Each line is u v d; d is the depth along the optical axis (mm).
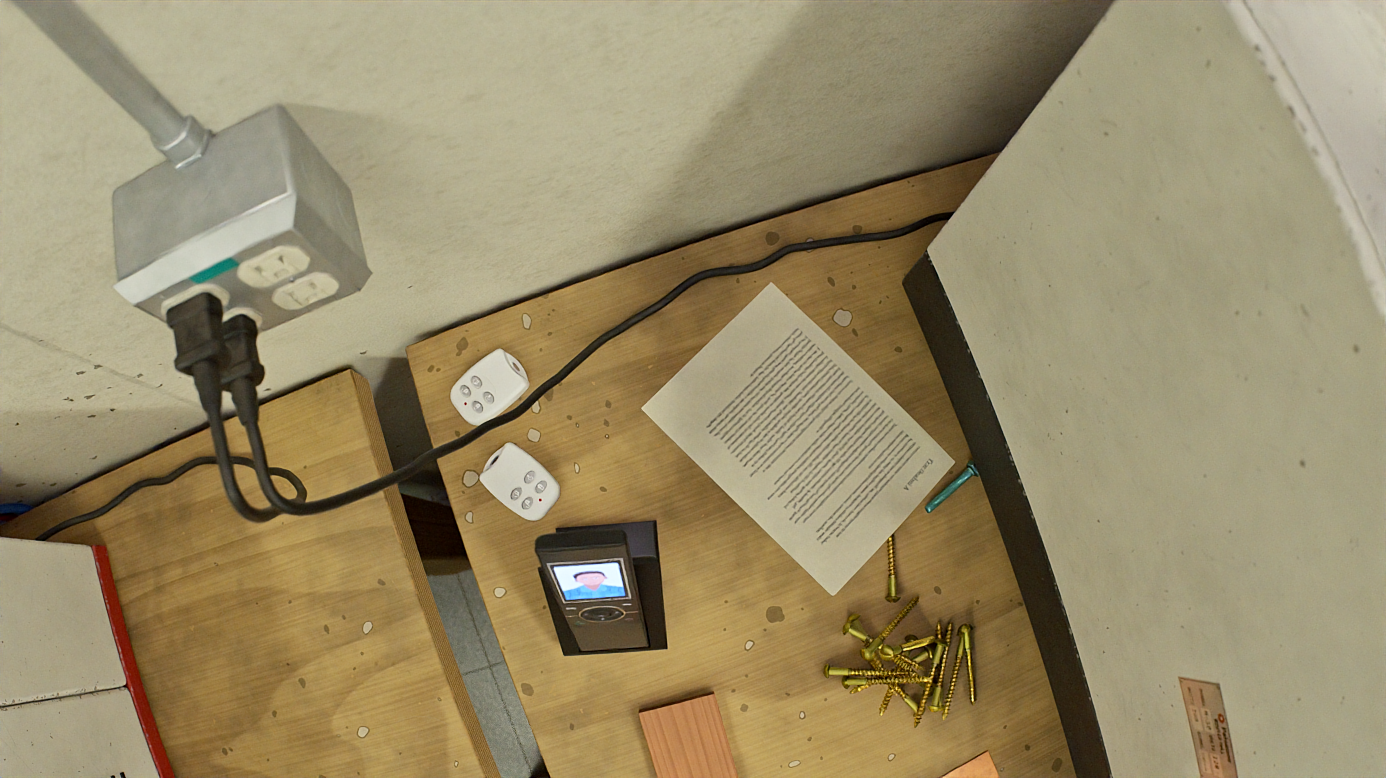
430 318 654
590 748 608
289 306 384
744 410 658
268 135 319
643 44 399
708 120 505
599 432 653
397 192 448
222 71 286
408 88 360
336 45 307
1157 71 278
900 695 614
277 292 364
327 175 376
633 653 623
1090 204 367
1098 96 325
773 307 673
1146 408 377
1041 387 486
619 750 609
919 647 627
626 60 408
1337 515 250
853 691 608
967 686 622
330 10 284
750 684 620
